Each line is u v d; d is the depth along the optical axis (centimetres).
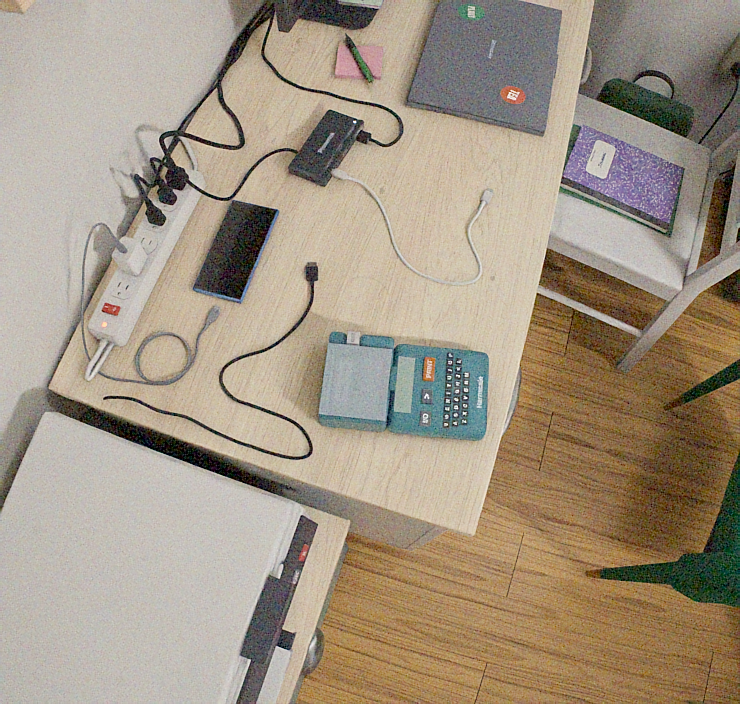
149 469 65.1
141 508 63.6
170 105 87.3
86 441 66.2
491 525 142.1
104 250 83.2
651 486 144.8
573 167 122.5
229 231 83.3
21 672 57.0
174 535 62.6
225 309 80.1
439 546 140.5
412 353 74.4
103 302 77.0
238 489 64.4
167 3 76.0
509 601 135.7
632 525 141.5
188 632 59.0
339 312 79.8
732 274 153.9
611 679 128.6
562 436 149.7
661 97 138.6
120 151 78.8
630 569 113.9
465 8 98.8
